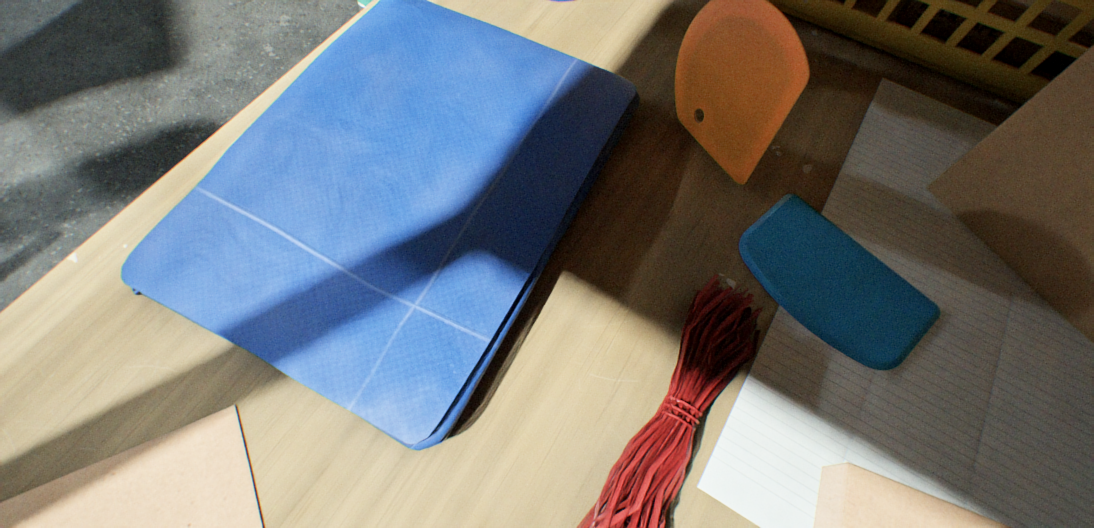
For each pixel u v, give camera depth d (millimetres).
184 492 314
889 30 483
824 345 372
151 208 402
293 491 318
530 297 381
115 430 330
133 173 649
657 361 363
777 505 324
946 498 330
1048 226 369
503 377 354
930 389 361
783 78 339
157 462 320
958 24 472
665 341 369
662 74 485
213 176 388
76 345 353
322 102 416
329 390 324
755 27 340
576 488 325
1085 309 373
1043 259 382
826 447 341
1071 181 346
